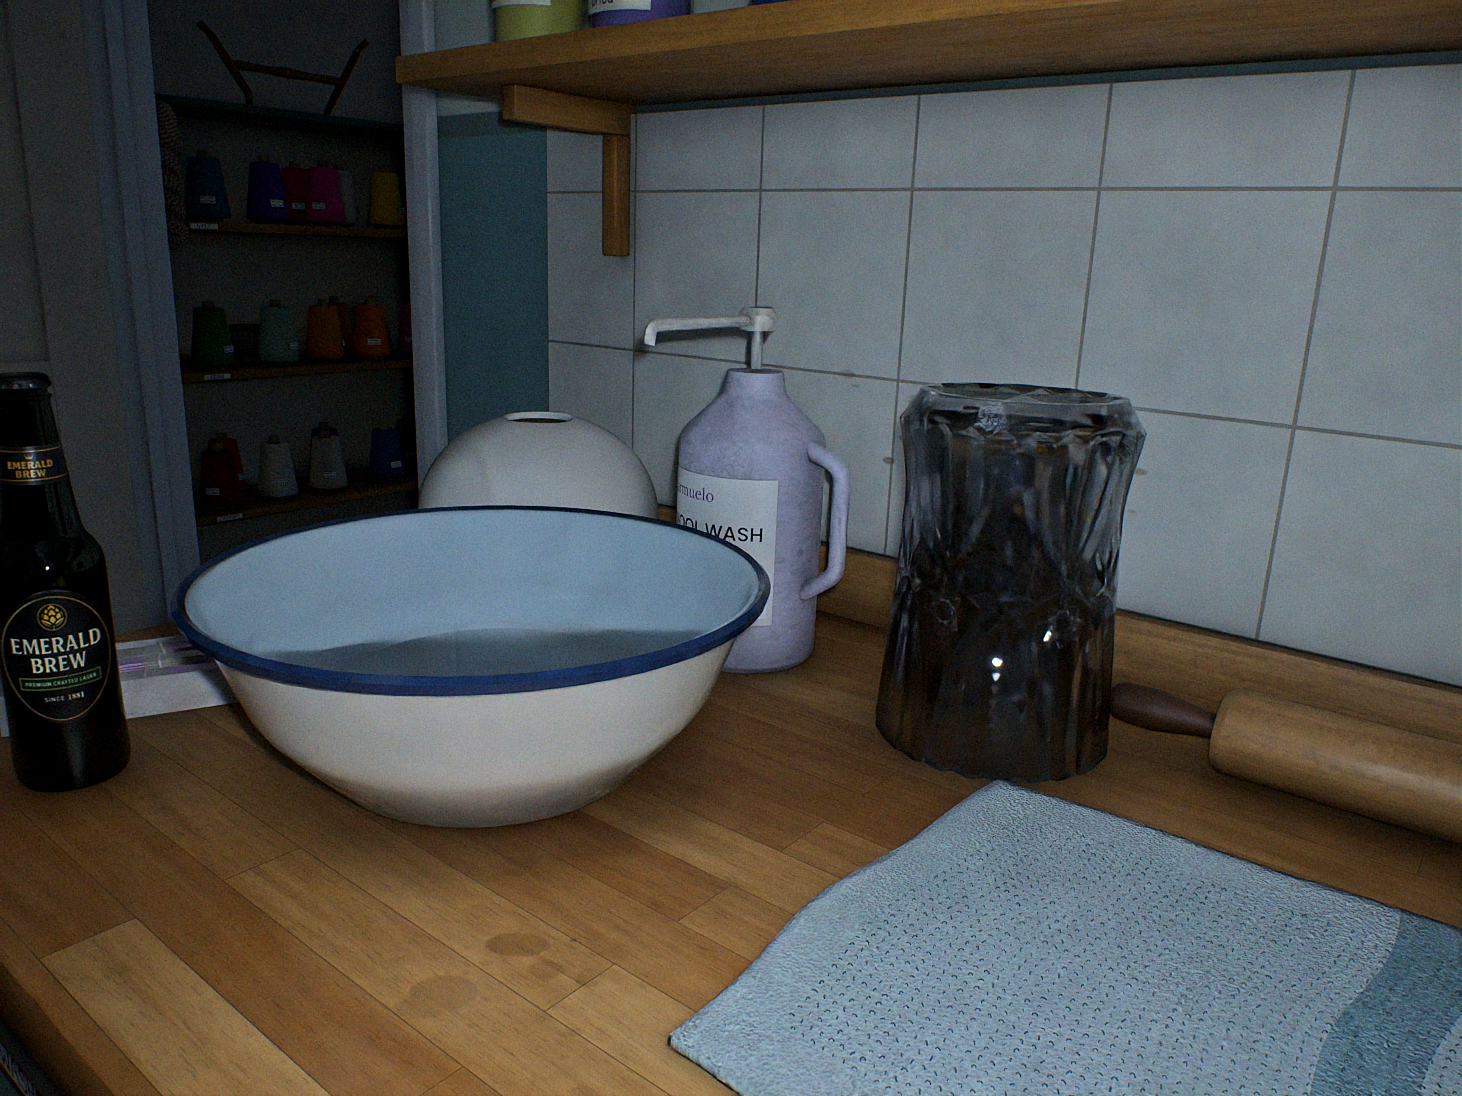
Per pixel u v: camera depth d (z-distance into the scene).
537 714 0.501
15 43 1.611
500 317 1.182
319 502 2.916
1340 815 0.623
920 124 0.820
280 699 0.506
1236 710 0.648
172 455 1.965
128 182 1.803
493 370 1.207
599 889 0.526
